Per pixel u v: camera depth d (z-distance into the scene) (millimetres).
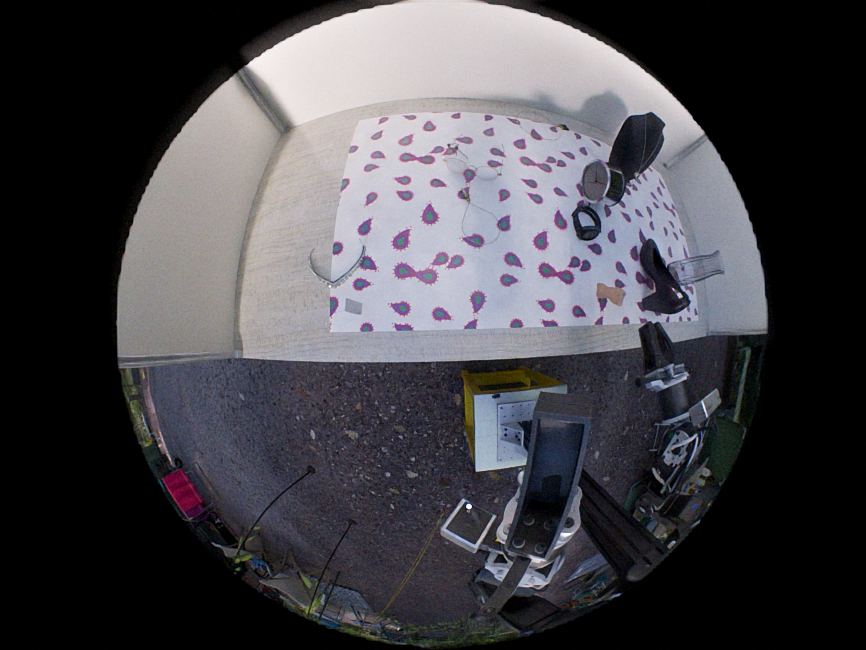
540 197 402
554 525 72
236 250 379
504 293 393
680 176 363
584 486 289
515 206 400
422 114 411
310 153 407
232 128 200
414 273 393
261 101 226
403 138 407
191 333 252
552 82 293
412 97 409
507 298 393
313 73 225
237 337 387
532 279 394
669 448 144
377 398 1123
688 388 151
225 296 358
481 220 398
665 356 213
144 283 102
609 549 130
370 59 238
